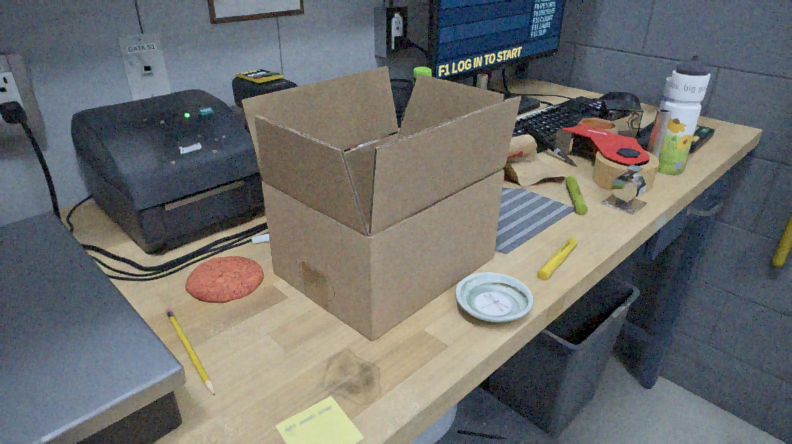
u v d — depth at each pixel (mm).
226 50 1018
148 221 722
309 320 641
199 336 614
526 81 1647
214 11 969
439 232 630
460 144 584
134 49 897
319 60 1179
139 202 706
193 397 535
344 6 1174
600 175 973
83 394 429
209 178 767
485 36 1240
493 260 761
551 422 1442
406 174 534
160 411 470
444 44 1149
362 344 605
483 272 734
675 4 1339
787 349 1430
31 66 807
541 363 1373
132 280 706
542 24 1393
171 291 688
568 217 876
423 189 570
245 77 949
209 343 604
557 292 696
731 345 1538
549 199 925
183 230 766
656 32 1394
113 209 807
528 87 1586
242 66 1053
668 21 1364
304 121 685
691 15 1322
